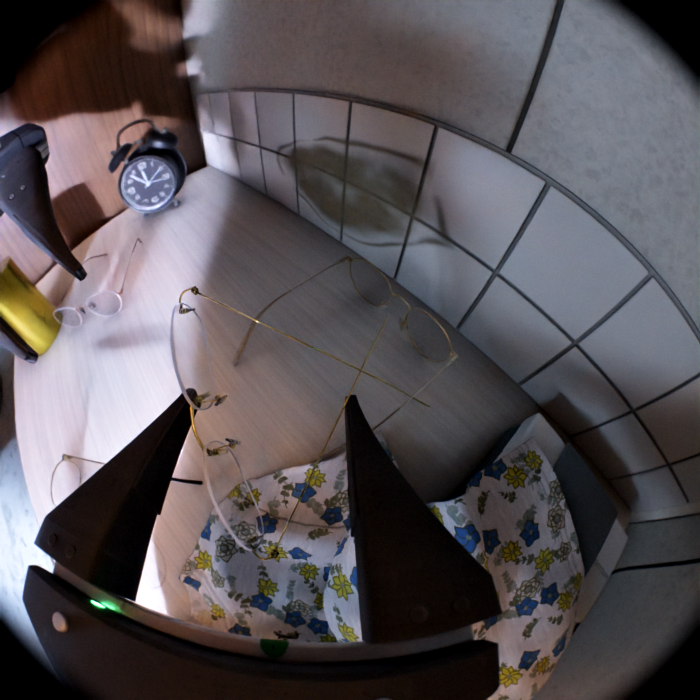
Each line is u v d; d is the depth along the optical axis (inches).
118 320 8.92
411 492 2.90
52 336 7.82
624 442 5.79
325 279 10.57
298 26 4.47
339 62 5.24
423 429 8.01
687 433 3.43
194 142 14.73
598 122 2.46
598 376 5.85
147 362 8.19
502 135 4.39
